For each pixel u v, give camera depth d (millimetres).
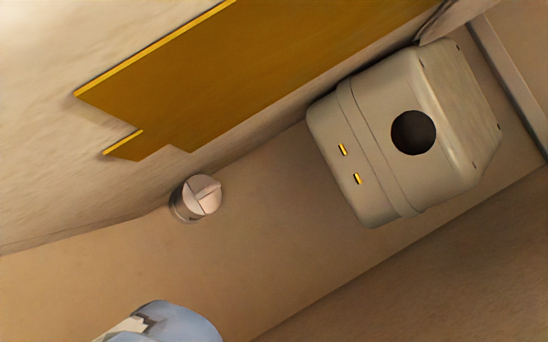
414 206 390
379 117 382
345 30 220
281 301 580
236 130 332
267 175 581
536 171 561
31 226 242
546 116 575
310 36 193
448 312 352
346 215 579
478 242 451
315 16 170
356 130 389
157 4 100
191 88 165
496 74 569
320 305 549
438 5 322
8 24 78
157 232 583
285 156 580
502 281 350
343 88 392
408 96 372
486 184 576
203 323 81
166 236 582
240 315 581
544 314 281
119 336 63
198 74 155
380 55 398
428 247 523
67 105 123
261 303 580
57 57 97
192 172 418
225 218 581
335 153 401
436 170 375
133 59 116
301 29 175
